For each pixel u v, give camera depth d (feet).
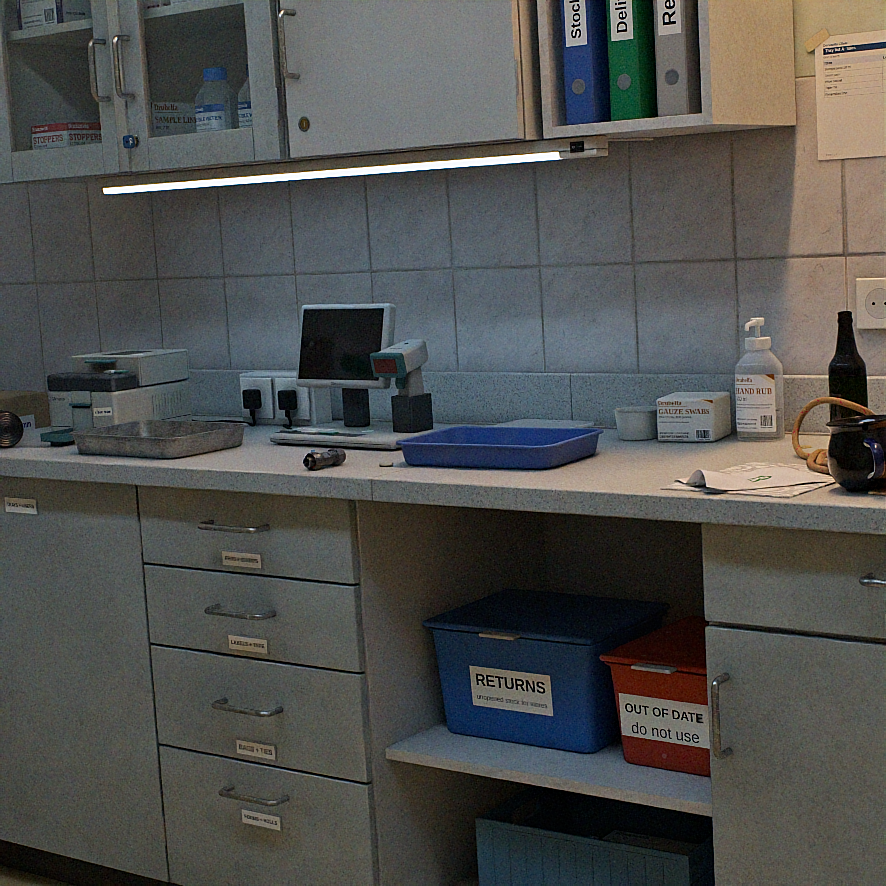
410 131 9.647
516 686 9.406
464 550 10.126
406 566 9.680
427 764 9.407
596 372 10.482
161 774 10.449
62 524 10.662
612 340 10.384
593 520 10.575
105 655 10.597
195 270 12.346
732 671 8.018
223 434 10.400
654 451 9.329
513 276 10.742
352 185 11.393
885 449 7.607
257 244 11.961
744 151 9.703
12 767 11.294
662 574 10.339
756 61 9.063
